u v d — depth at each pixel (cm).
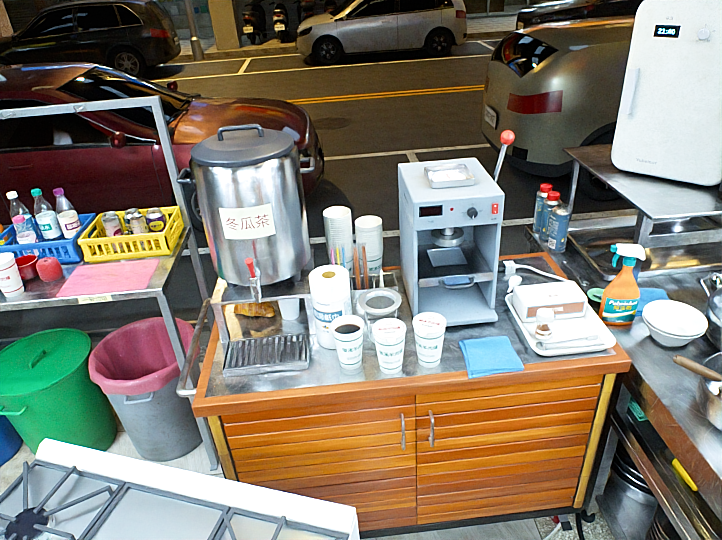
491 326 159.5
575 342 150.5
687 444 125.6
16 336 349.0
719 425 123.4
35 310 375.0
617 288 156.7
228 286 158.9
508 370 142.4
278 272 149.6
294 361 147.1
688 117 160.6
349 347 141.3
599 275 186.2
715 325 146.6
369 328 162.2
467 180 145.4
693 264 189.7
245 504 105.5
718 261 190.5
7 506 109.3
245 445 149.9
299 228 150.1
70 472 112.4
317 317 150.5
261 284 150.1
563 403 152.6
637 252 150.7
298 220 148.9
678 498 138.6
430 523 177.5
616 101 436.7
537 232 216.4
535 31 492.7
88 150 418.4
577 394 151.1
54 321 361.7
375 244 172.5
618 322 161.7
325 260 412.7
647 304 157.7
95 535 102.7
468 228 172.5
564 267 193.2
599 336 151.8
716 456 119.6
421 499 169.7
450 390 143.0
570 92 434.4
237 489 107.0
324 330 151.4
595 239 207.6
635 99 168.2
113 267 192.2
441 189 145.5
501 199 141.5
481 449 159.7
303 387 141.7
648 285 180.1
